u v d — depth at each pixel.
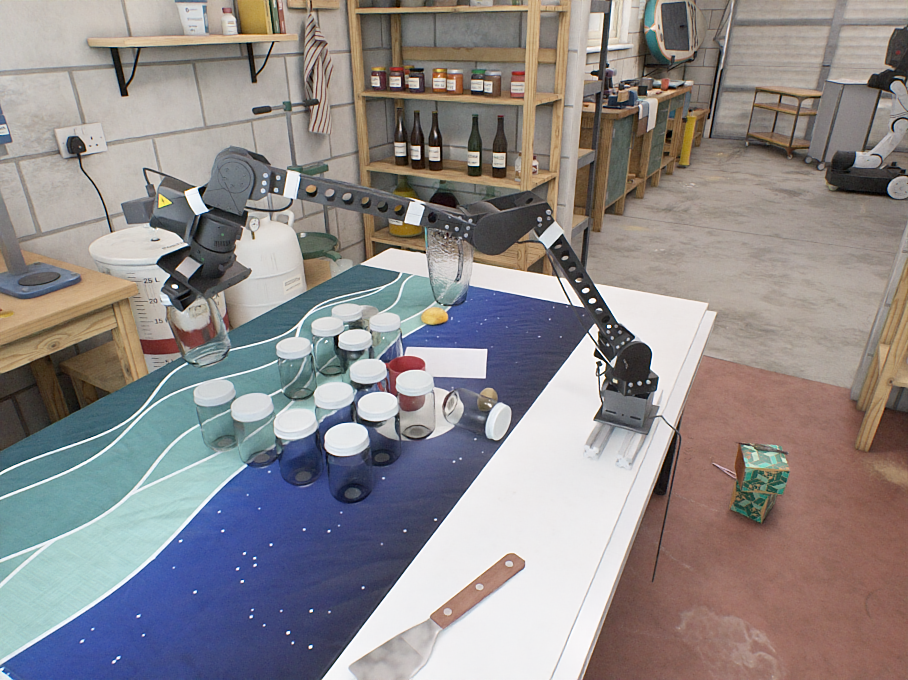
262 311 2.127
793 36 7.779
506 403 1.394
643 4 6.381
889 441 2.446
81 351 2.096
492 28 2.850
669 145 7.276
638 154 5.677
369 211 0.952
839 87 6.459
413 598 0.927
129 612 0.906
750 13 7.911
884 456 2.363
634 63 6.584
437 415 1.354
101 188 2.027
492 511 1.090
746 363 3.009
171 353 1.841
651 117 5.168
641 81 5.796
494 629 0.879
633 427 1.249
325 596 0.929
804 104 8.004
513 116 2.967
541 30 2.744
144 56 2.049
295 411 1.136
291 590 0.940
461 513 1.086
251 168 0.868
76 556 1.002
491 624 0.886
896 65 5.444
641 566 1.895
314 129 2.670
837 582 1.837
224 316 1.958
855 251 4.439
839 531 2.019
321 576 0.963
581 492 1.132
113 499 1.122
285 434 1.084
